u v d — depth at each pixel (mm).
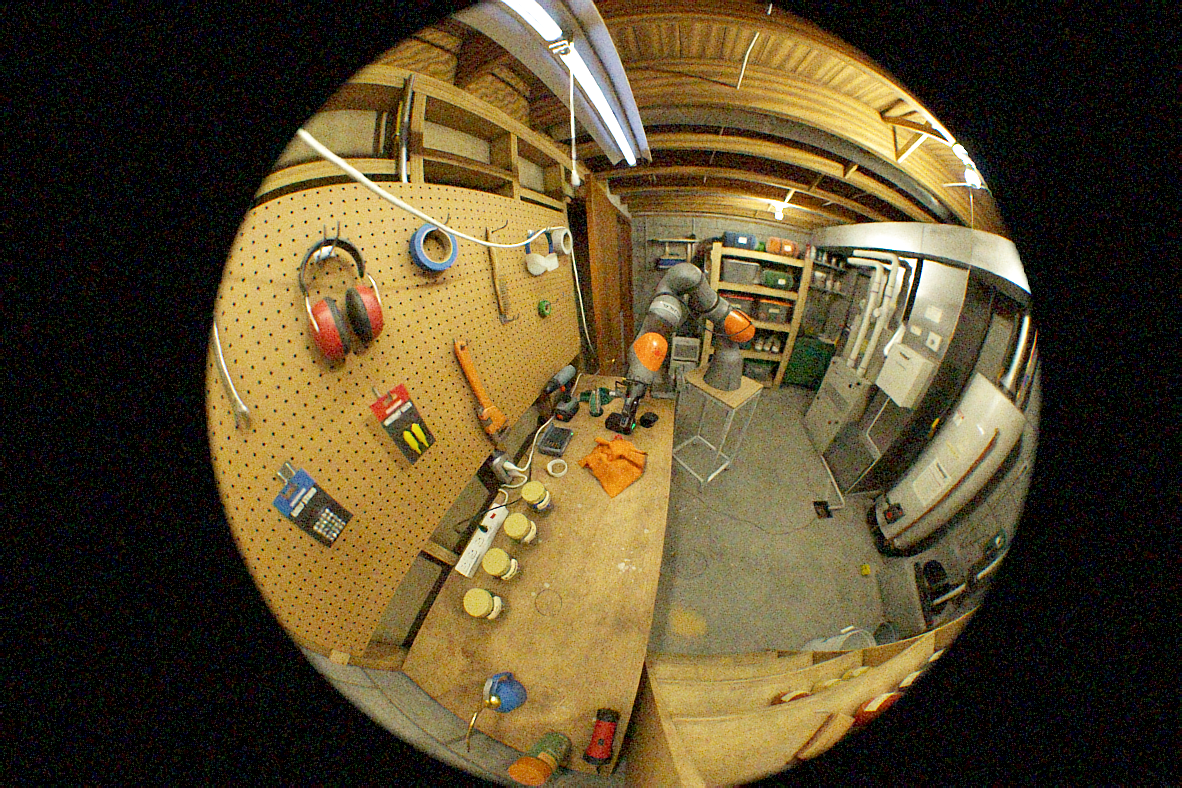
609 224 1285
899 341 823
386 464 277
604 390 1154
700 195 1550
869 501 1098
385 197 103
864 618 415
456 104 170
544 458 812
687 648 653
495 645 263
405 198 210
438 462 411
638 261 2589
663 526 574
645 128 622
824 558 887
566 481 723
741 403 1076
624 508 633
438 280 361
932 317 513
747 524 1255
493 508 537
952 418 418
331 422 171
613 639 314
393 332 284
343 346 162
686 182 1257
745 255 1887
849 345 1404
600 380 1308
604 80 168
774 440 1903
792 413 2222
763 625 669
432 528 364
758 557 1039
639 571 464
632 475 711
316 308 110
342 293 165
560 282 916
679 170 971
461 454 486
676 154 906
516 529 466
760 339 2424
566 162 749
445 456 433
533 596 395
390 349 283
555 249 798
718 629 716
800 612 657
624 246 2404
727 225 2068
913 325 686
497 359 609
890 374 855
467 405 506
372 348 245
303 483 90
